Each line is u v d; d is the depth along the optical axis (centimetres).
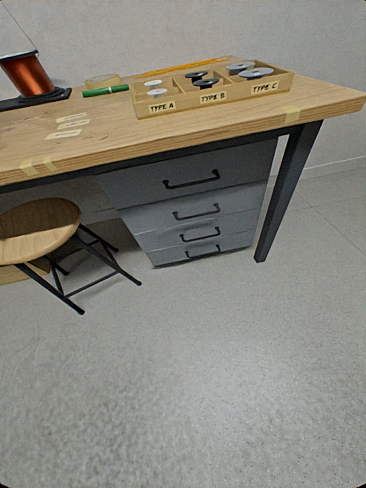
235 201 66.2
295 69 81.7
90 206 122.3
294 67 81.1
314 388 65.8
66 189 109.1
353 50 80.2
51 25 60.7
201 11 63.9
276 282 90.8
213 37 69.4
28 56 55.8
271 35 71.8
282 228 110.2
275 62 78.5
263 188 63.4
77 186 108.8
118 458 61.4
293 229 108.8
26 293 104.1
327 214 112.5
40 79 59.7
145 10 61.6
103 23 62.3
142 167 49.3
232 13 65.6
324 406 62.8
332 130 108.6
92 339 84.8
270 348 74.5
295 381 67.5
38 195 108.9
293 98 38.7
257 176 58.7
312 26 71.9
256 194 65.2
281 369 70.0
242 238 87.1
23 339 88.6
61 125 46.2
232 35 69.8
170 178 53.7
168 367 74.7
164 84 51.3
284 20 69.2
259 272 95.0
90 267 109.8
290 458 57.1
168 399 68.6
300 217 113.6
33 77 58.5
